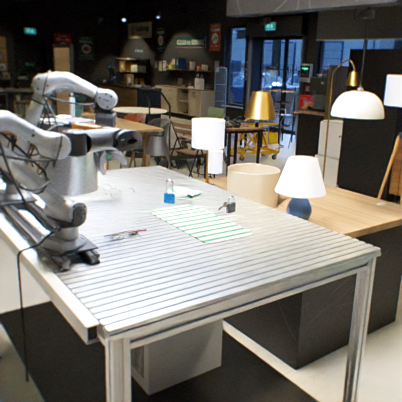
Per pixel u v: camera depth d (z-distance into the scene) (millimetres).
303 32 10565
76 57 16796
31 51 16013
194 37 13949
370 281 1632
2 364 2358
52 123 1932
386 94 3979
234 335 2733
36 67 16225
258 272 1362
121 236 1587
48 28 16002
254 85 12399
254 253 1503
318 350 2528
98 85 13509
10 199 1775
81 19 16614
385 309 2883
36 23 15735
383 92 5645
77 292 1187
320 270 1431
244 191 2645
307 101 10399
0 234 1645
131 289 1216
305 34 10617
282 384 1952
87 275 1282
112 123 1784
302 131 7647
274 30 11138
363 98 2467
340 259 1494
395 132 5614
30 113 1738
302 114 7600
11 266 3475
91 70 17233
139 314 1099
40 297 3045
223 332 2315
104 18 17110
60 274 1279
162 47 15385
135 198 2049
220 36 13032
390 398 2268
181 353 1896
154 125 6313
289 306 2412
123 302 1147
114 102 1763
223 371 2015
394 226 2621
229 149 6097
